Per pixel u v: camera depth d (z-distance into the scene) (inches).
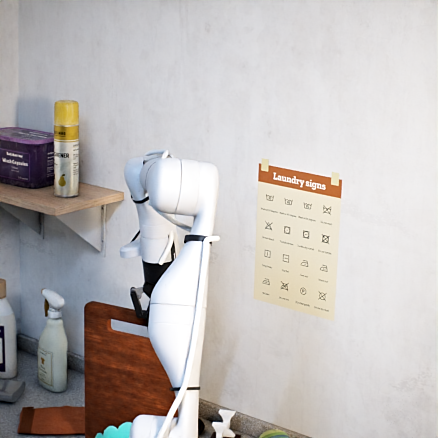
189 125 103.39
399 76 89.43
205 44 100.70
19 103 116.79
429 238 90.26
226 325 104.74
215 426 100.17
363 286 94.87
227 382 105.86
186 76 102.64
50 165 110.26
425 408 93.11
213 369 106.64
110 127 109.45
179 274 76.08
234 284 103.33
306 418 100.89
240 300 103.22
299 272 98.60
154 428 74.94
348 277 95.64
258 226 100.48
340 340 97.22
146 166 85.47
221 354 105.72
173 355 75.24
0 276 119.17
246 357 103.93
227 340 104.98
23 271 120.83
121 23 106.35
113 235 111.65
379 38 89.93
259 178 99.52
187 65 102.35
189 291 75.79
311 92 94.75
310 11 93.44
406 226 91.37
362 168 92.99
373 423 96.55
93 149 111.34
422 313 91.81
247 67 98.33
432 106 88.10
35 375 115.90
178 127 104.23
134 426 75.20
